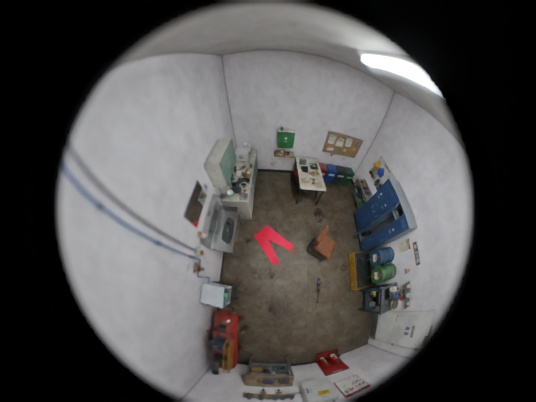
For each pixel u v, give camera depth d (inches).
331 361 48.41
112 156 15.23
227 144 82.88
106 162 13.60
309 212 139.86
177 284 45.99
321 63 49.62
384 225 93.40
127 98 11.63
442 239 22.48
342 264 109.10
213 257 92.67
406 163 60.27
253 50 45.93
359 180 128.01
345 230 127.36
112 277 13.98
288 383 28.92
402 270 58.15
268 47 39.30
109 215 16.70
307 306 91.67
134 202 26.66
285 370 46.27
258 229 131.39
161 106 27.57
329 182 159.80
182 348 30.33
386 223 90.60
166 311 32.88
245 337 76.96
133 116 17.60
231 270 110.85
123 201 22.02
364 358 32.41
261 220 136.32
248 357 64.07
